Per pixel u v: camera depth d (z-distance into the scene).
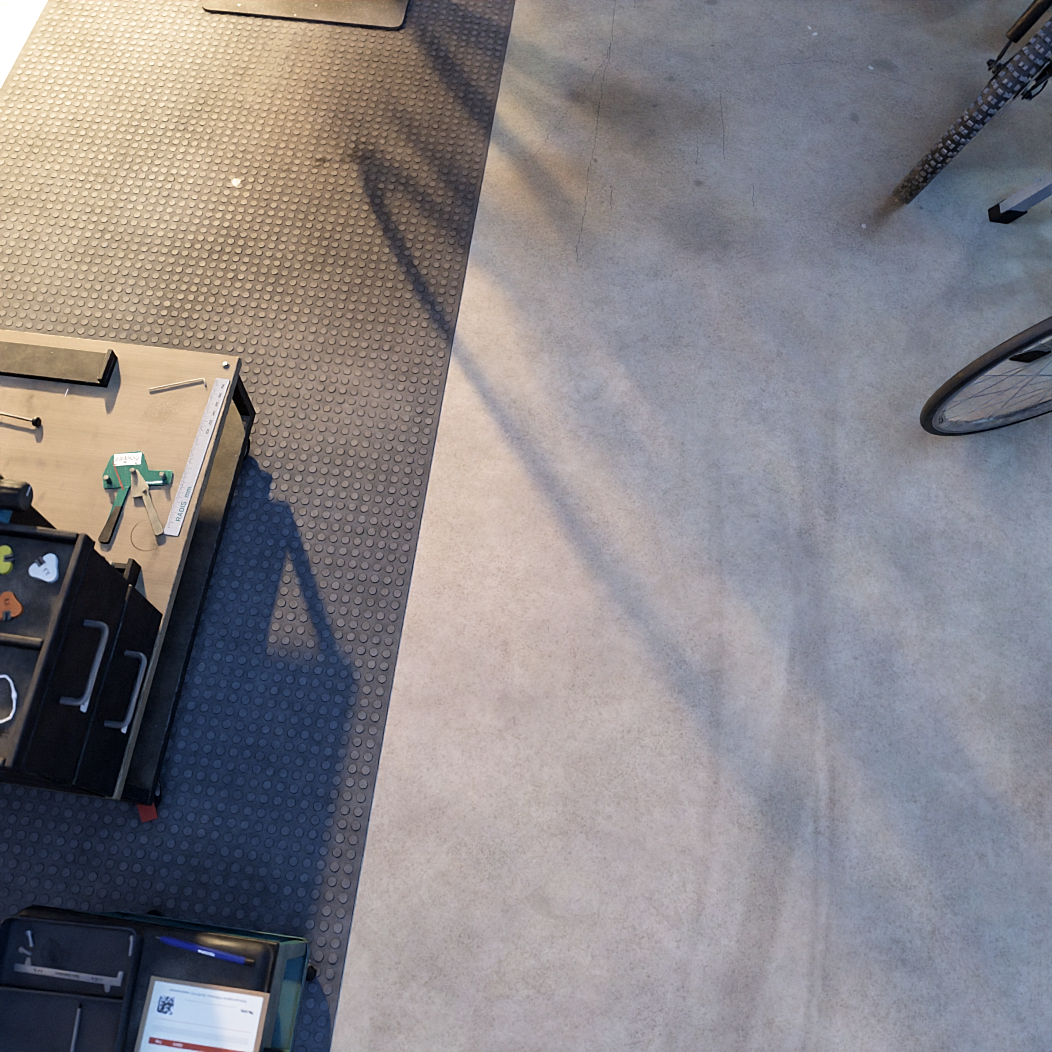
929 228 2.353
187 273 2.184
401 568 1.901
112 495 1.614
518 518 1.963
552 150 2.400
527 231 2.284
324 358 2.101
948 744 1.803
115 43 2.501
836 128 2.485
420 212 2.291
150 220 2.247
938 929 1.660
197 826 1.677
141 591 1.544
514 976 1.601
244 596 1.861
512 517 1.963
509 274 2.226
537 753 1.763
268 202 2.284
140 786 1.581
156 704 1.641
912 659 1.872
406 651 1.834
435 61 2.517
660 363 2.140
